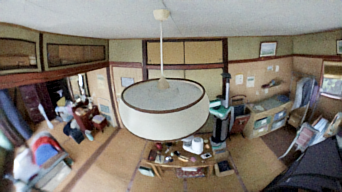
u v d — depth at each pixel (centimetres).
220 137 176.6
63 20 44.1
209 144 122.6
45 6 17.4
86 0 29.8
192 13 60.0
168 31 133.0
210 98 224.4
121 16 56.9
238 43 233.9
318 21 64.3
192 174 88.5
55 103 103.8
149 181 61.1
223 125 177.0
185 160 89.2
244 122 182.9
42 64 43.8
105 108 203.7
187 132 32.2
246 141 167.7
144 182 53.5
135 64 219.2
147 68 220.9
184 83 66.0
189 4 45.9
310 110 136.9
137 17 62.1
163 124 29.9
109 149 113.8
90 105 180.2
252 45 235.1
